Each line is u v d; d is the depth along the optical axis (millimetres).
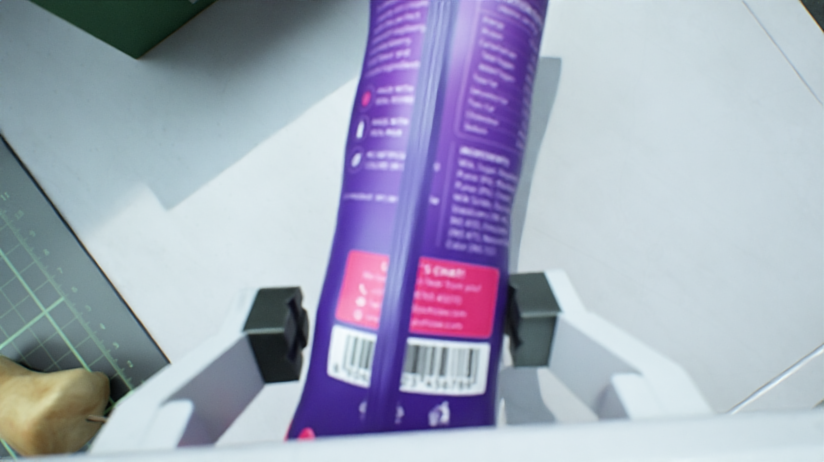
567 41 176
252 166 181
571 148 176
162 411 74
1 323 184
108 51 183
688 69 174
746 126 174
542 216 177
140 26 167
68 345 183
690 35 174
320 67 179
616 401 75
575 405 178
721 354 176
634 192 176
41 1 135
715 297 175
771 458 56
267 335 92
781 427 60
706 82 174
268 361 96
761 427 60
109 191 184
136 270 184
